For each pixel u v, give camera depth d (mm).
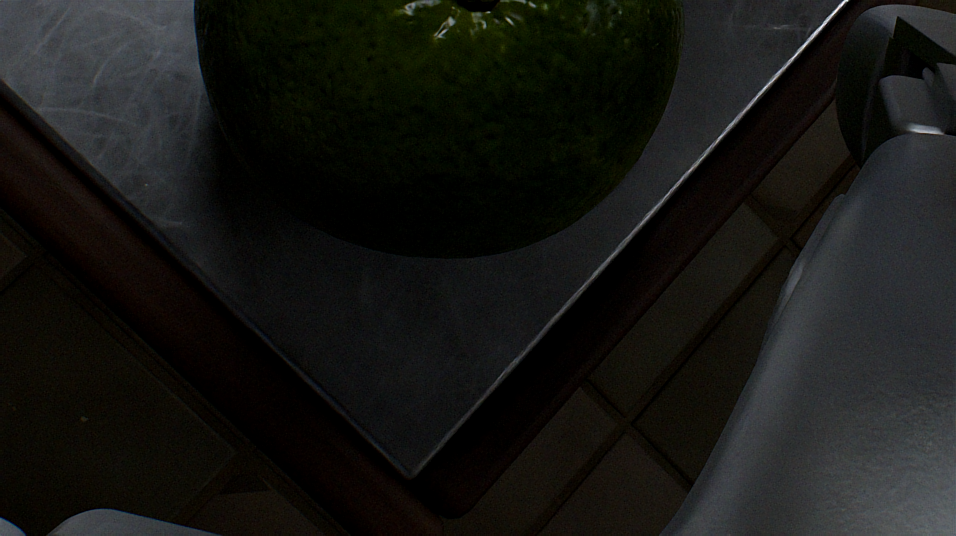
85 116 258
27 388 1065
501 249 236
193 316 261
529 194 224
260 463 1117
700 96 302
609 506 1210
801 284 114
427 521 271
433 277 277
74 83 258
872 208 120
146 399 1093
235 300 263
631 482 1219
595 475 1209
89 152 258
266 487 1114
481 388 277
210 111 266
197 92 266
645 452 1228
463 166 217
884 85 180
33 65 256
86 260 256
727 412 1259
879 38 209
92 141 258
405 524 269
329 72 212
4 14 256
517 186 222
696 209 299
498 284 281
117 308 258
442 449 276
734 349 1270
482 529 1169
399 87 211
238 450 1113
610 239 290
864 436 95
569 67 219
